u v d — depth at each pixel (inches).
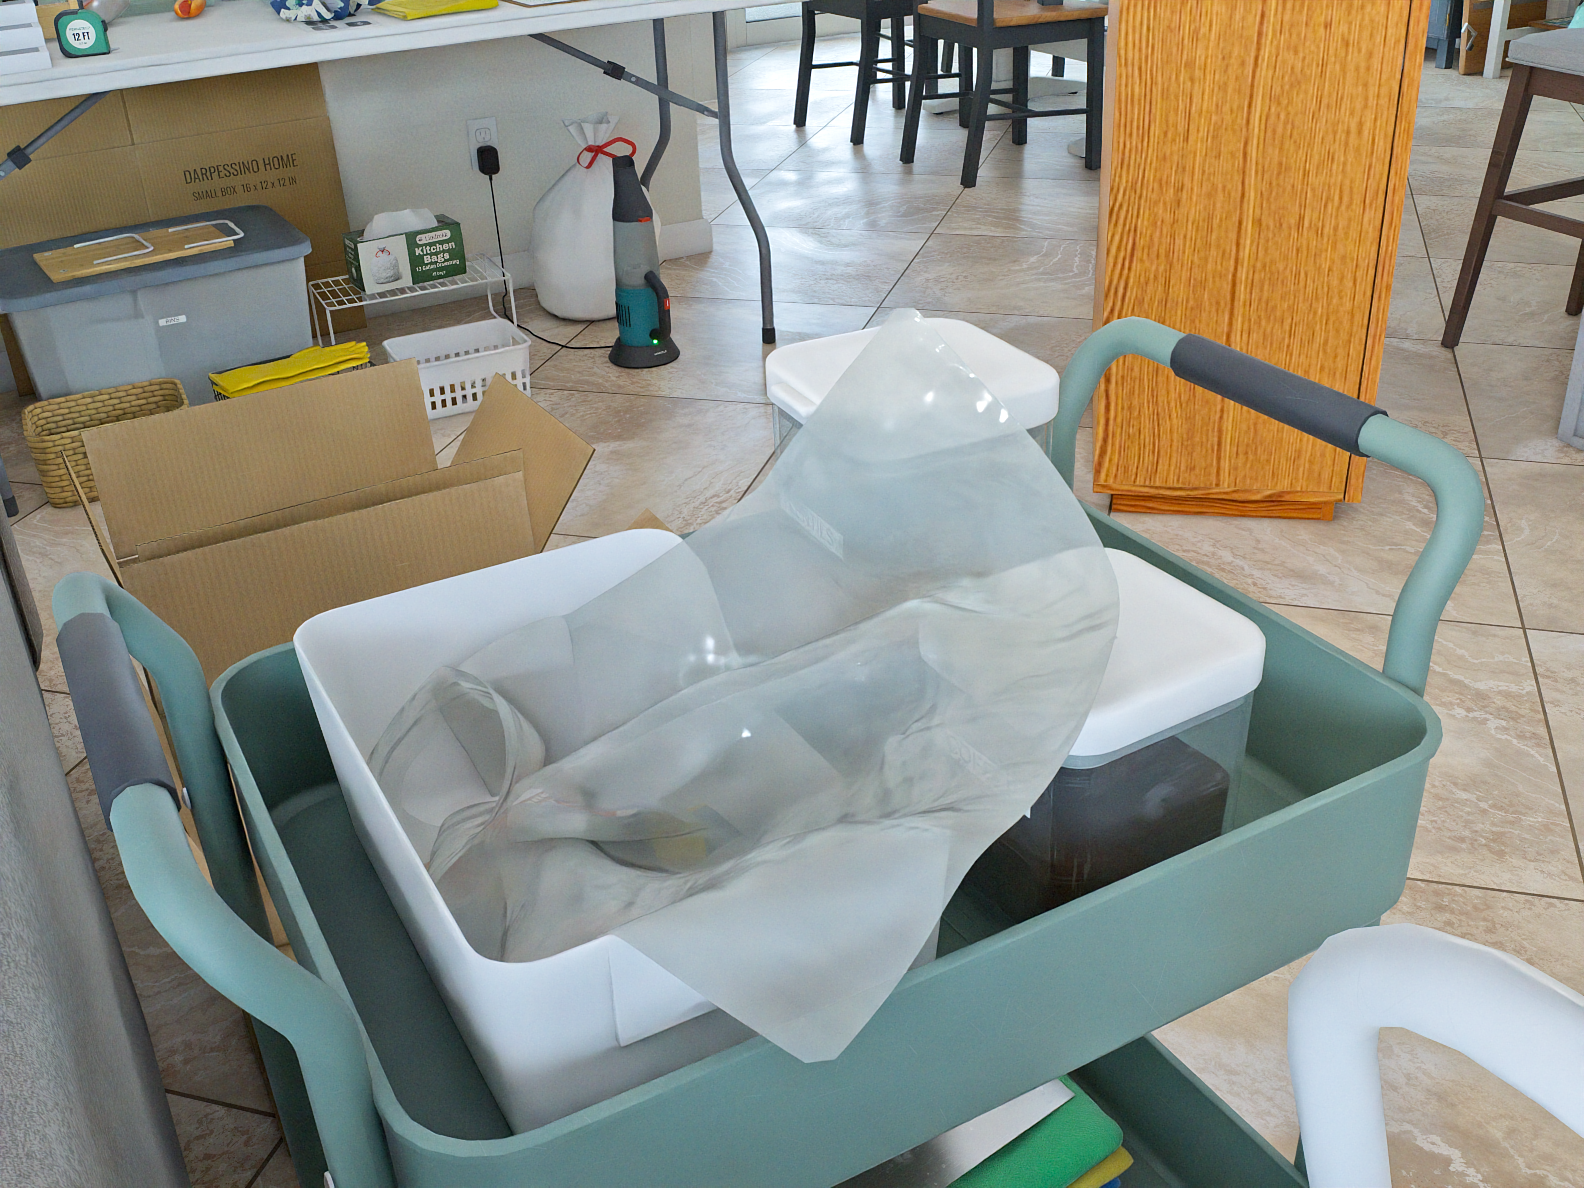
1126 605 24.45
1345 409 26.52
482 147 139.35
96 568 98.52
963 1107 21.53
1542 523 96.72
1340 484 95.90
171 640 24.61
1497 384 117.35
